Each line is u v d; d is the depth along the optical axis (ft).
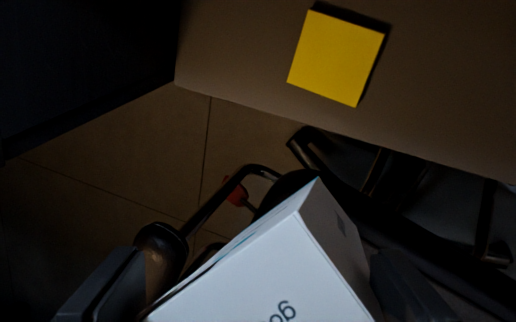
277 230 0.316
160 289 1.777
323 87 1.488
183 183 4.695
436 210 3.748
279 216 0.379
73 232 5.748
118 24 1.336
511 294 2.113
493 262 3.416
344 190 2.307
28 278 6.606
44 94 1.147
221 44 1.602
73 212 5.583
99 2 1.230
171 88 4.263
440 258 2.146
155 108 4.433
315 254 0.312
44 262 6.277
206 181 4.566
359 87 1.442
